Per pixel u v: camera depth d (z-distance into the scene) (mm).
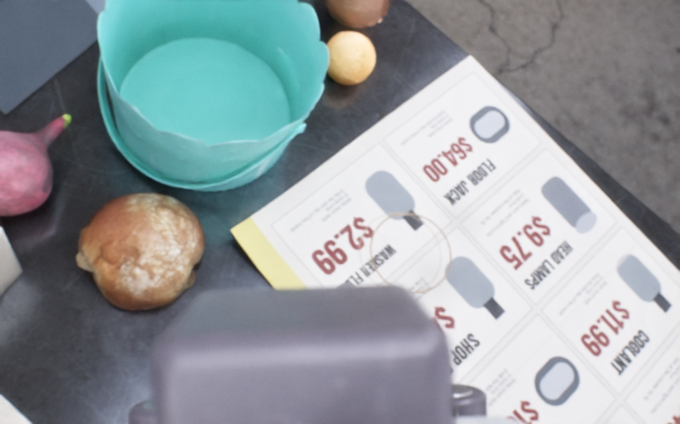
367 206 746
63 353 638
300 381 80
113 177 703
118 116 663
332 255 721
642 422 732
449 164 786
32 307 645
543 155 823
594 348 749
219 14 745
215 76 762
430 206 762
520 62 2153
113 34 671
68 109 717
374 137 776
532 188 802
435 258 743
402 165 772
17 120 701
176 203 666
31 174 622
